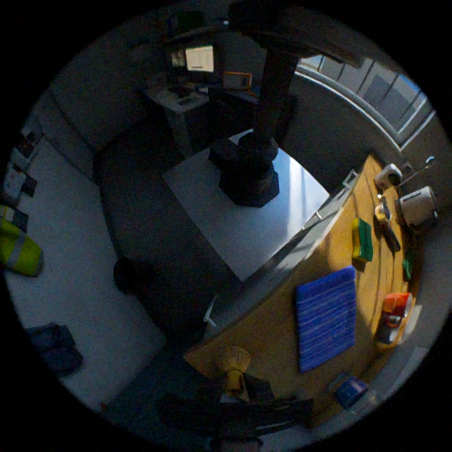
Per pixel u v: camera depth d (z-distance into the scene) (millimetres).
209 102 713
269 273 421
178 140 1145
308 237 418
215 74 817
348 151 587
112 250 968
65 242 435
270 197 412
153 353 552
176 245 1133
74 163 747
